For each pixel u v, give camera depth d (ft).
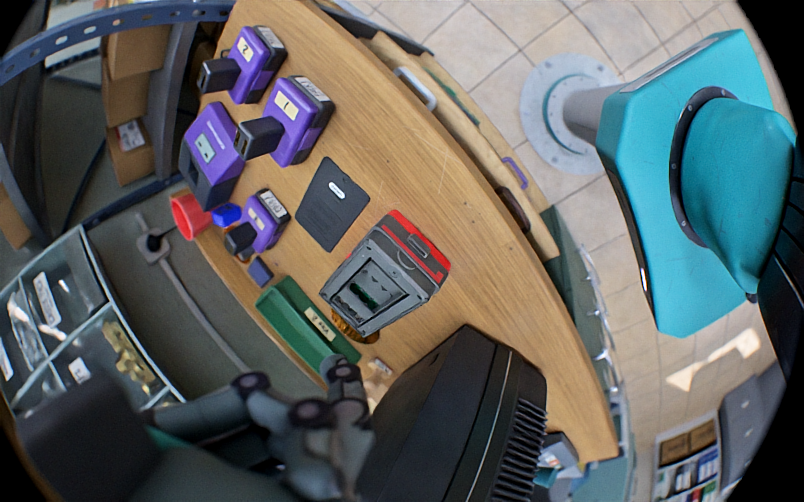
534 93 2.518
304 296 1.682
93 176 1.326
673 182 0.418
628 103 0.420
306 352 2.000
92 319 0.816
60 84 0.903
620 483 2.153
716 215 0.244
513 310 1.005
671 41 1.091
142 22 0.541
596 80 1.843
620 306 3.203
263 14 0.825
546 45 2.209
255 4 0.807
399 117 0.849
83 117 1.256
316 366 1.996
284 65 0.932
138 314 1.352
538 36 2.195
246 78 0.873
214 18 0.893
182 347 1.503
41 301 0.530
